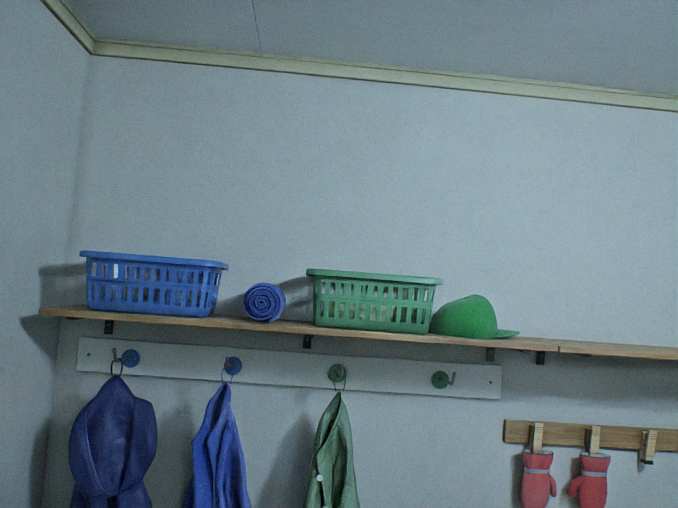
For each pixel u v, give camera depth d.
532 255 1.606
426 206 1.596
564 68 1.528
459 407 1.565
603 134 1.642
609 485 1.575
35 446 1.421
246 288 1.551
